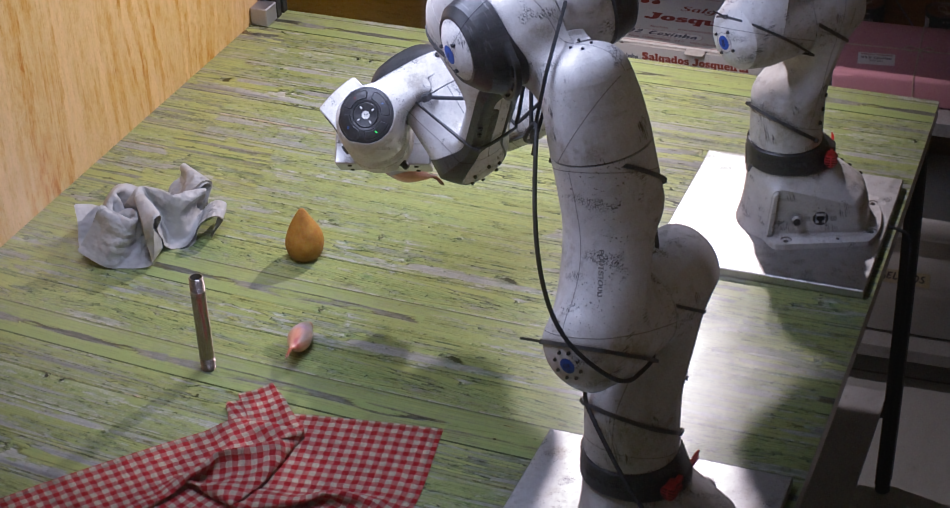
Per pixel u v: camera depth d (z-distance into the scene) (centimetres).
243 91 318.1
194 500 218.1
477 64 182.2
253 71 324.9
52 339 252.3
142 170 295.0
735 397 228.4
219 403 236.3
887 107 294.6
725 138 290.0
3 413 236.9
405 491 217.0
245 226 276.9
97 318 256.5
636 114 180.0
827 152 254.6
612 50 180.4
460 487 217.1
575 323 180.9
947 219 342.7
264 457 222.5
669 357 191.4
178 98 317.4
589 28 185.0
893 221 262.8
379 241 270.2
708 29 359.1
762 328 241.7
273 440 224.6
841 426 314.7
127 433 231.5
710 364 235.4
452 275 260.4
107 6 296.1
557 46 182.4
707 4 369.6
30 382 243.1
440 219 274.6
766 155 254.9
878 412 317.1
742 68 245.6
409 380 238.1
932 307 352.0
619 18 186.5
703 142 289.4
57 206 286.2
